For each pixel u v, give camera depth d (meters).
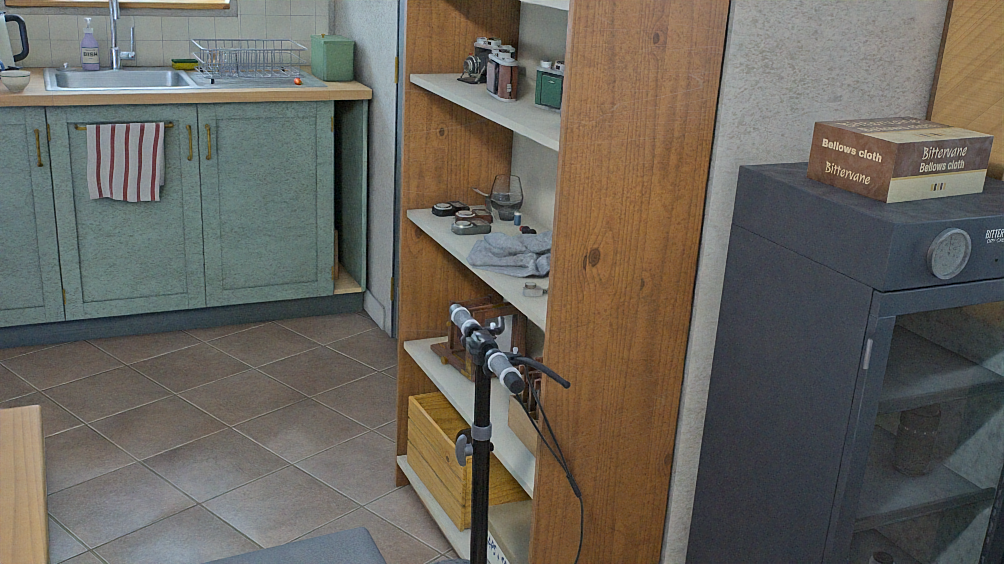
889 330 1.598
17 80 3.247
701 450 2.053
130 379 3.374
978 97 1.925
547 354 1.863
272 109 3.595
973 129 1.942
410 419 2.714
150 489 2.747
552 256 1.808
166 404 3.219
